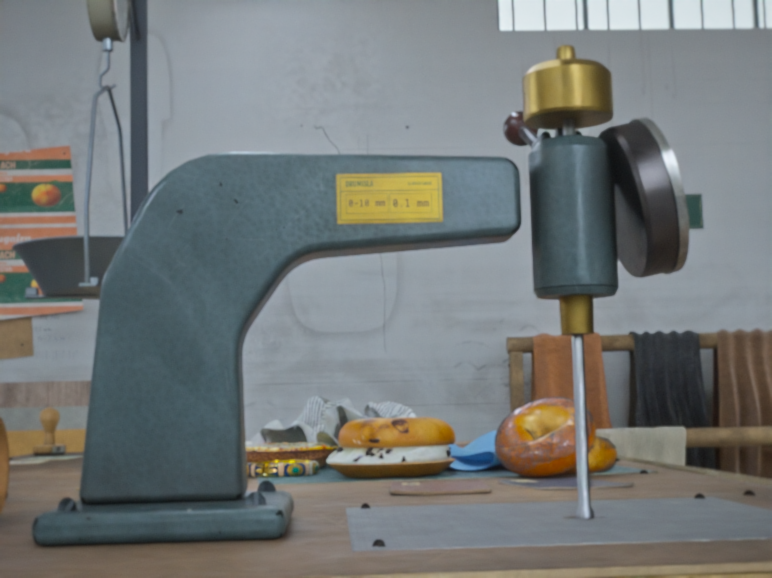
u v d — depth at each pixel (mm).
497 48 4534
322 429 1392
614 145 642
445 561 478
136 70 2065
